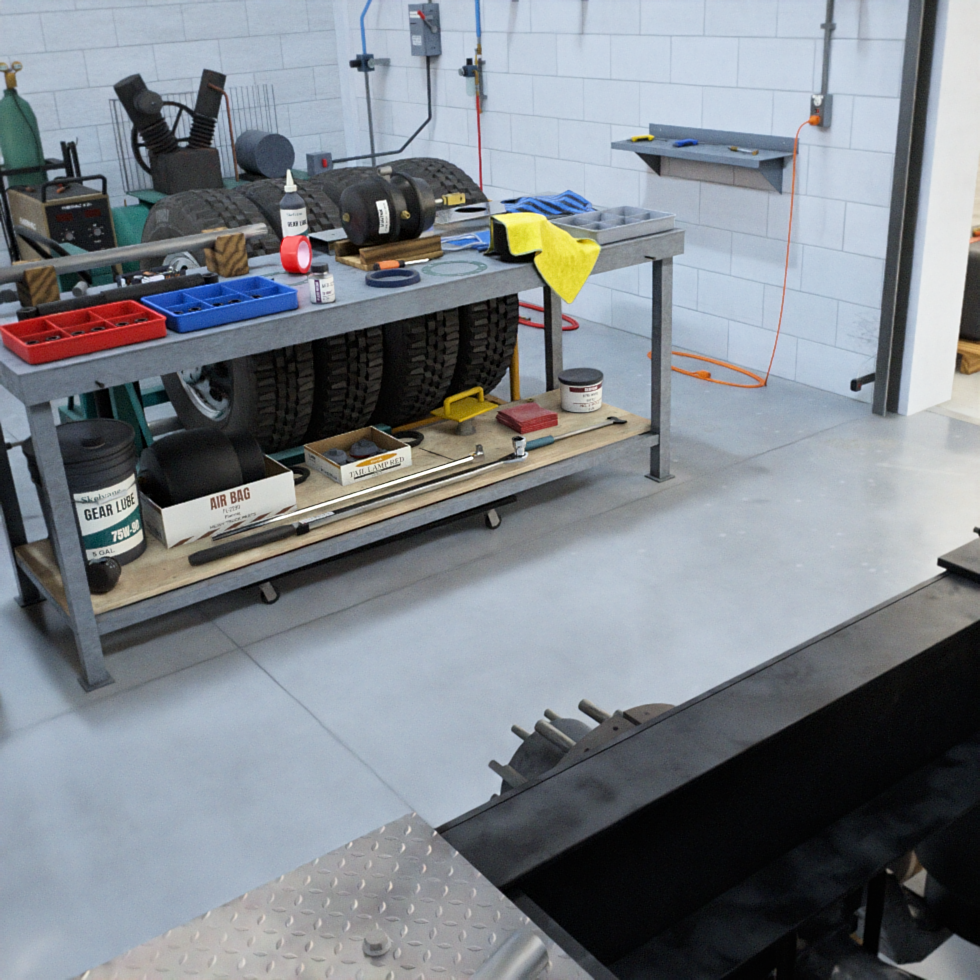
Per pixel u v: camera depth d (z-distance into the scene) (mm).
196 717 3079
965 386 5100
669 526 3982
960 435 4598
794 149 4712
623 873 1153
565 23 5830
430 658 3290
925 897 1759
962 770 1438
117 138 6881
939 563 1360
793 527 3932
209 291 3350
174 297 3295
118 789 2819
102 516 3356
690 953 1194
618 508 4132
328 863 913
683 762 1055
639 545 3864
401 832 942
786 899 1256
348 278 3553
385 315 3379
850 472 4323
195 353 3073
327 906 871
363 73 7459
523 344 5966
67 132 6709
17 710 3148
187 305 3194
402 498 3775
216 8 6989
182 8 6875
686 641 3309
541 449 4131
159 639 3454
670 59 5335
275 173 6808
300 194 4344
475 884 884
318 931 848
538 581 3671
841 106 4673
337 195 4532
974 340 5305
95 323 3062
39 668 3337
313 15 7352
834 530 3898
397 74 7151
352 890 885
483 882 886
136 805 2761
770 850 1301
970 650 1433
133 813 2735
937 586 1323
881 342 4701
